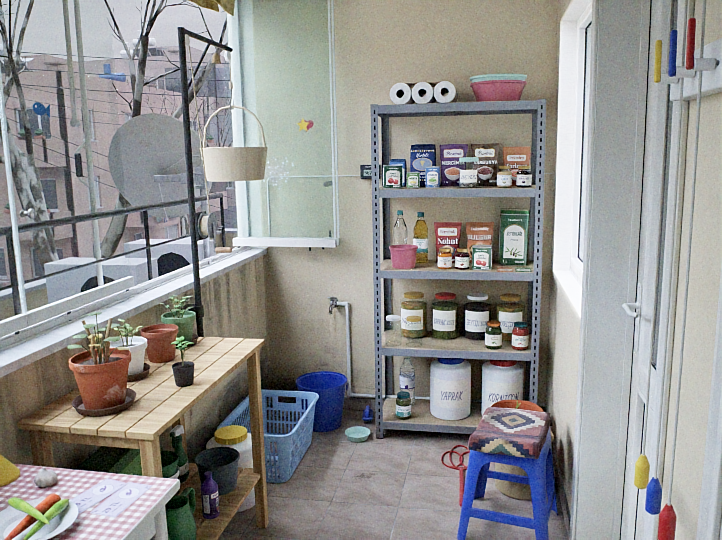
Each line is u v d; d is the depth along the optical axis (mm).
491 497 2801
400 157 3493
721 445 913
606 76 2052
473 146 3302
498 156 3395
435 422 3366
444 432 3472
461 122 3399
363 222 3597
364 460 3171
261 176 3083
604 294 2176
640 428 2105
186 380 1994
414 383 3579
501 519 2413
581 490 2316
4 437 1716
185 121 2586
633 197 2092
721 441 912
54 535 1272
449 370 3339
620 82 2047
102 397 1780
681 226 1157
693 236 1089
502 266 3286
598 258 2159
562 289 2906
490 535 2518
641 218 2094
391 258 3305
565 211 3236
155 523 1498
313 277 3712
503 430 2469
